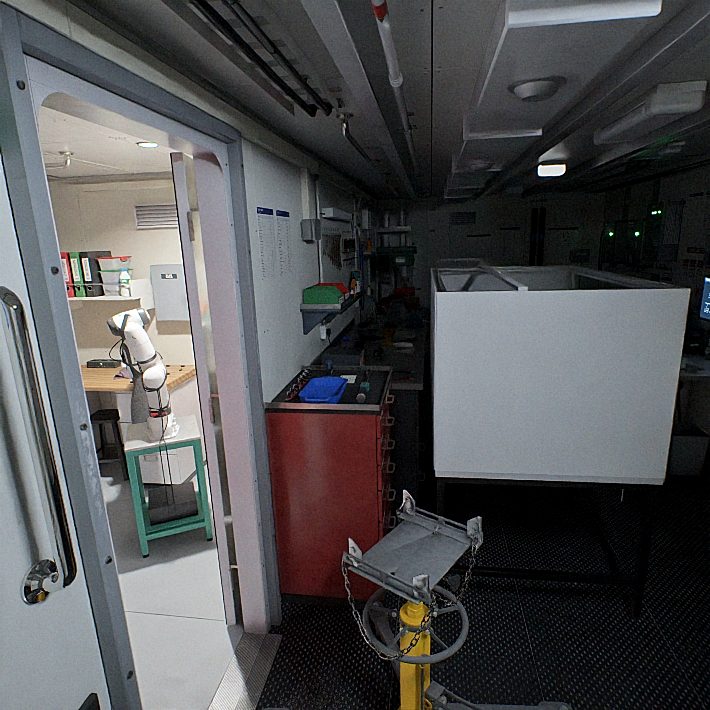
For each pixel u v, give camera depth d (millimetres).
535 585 2365
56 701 927
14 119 779
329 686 1865
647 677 1859
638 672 1881
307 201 2653
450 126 2257
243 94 1661
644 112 1783
